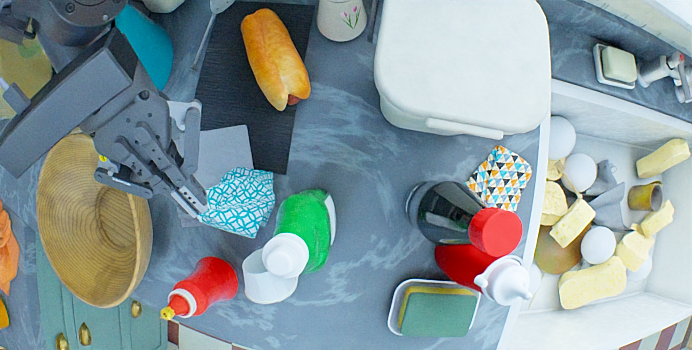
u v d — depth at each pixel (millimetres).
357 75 430
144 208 310
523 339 419
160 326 961
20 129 97
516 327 476
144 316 858
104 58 111
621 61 400
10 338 267
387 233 383
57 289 450
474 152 406
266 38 386
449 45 246
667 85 432
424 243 379
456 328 308
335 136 411
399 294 354
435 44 246
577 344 355
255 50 382
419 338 346
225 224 265
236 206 283
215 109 416
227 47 437
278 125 411
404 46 245
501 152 391
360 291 364
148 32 358
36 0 94
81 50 150
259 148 404
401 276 369
